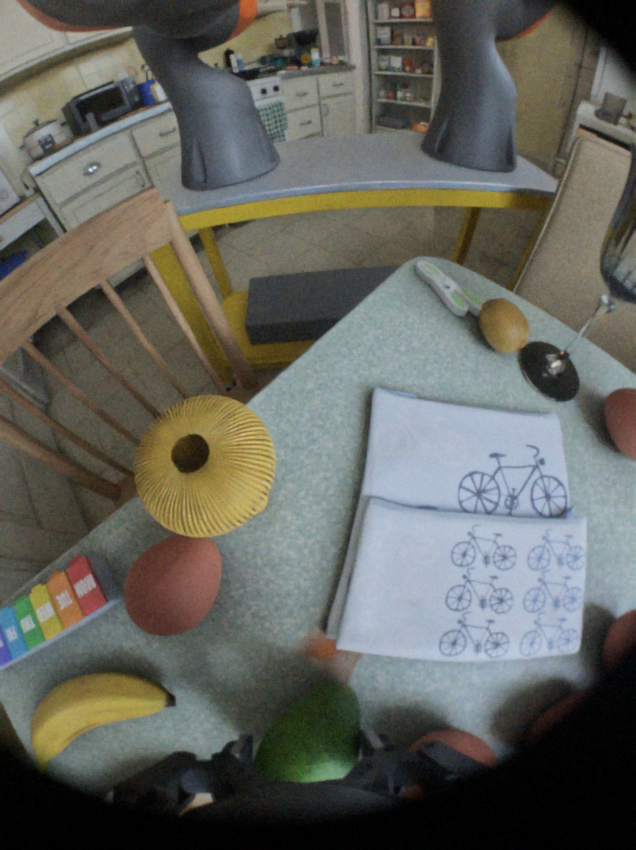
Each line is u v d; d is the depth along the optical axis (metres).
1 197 1.020
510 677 0.094
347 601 0.147
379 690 0.115
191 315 0.776
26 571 0.478
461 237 0.876
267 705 0.121
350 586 0.153
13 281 0.267
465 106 0.395
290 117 1.638
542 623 0.102
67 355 1.497
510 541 0.142
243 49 1.569
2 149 1.098
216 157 0.510
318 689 0.111
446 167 0.477
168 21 0.208
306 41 1.551
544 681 0.081
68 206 1.166
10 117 1.018
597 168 0.235
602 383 0.192
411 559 0.154
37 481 0.826
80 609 0.153
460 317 0.274
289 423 0.245
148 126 1.176
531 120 1.666
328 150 0.603
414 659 0.123
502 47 1.351
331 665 0.133
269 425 0.248
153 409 0.490
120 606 0.173
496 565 0.137
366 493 0.190
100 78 1.200
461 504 0.174
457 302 0.273
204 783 0.052
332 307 0.893
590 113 0.373
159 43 0.333
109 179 1.226
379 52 2.142
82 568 0.172
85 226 0.289
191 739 0.106
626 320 0.298
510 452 0.180
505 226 1.508
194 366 1.272
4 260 1.318
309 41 1.545
